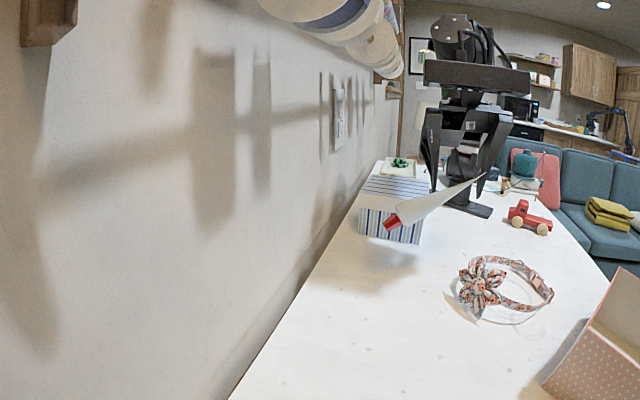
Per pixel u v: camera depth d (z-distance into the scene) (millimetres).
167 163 157
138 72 122
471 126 307
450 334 289
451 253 456
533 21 2338
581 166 1340
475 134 348
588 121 2347
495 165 1700
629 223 942
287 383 244
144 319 148
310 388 238
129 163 130
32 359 74
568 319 263
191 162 177
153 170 147
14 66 60
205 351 211
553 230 505
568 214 1325
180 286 179
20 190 74
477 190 336
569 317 265
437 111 290
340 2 128
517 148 1535
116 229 126
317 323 325
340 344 292
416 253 464
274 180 299
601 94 2054
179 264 177
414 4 2923
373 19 183
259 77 237
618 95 1970
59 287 94
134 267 140
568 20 1968
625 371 101
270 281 323
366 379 245
